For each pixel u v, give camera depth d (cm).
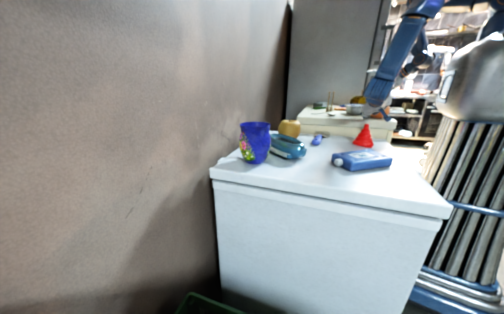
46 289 30.9
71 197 32.5
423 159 271.3
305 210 53.1
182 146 57.3
